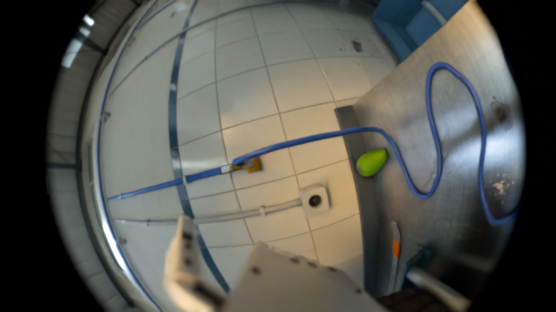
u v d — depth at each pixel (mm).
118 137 408
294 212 407
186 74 443
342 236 401
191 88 437
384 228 347
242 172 414
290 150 423
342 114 413
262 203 407
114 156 397
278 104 435
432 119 144
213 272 373
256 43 459
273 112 433
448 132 117
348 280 62
